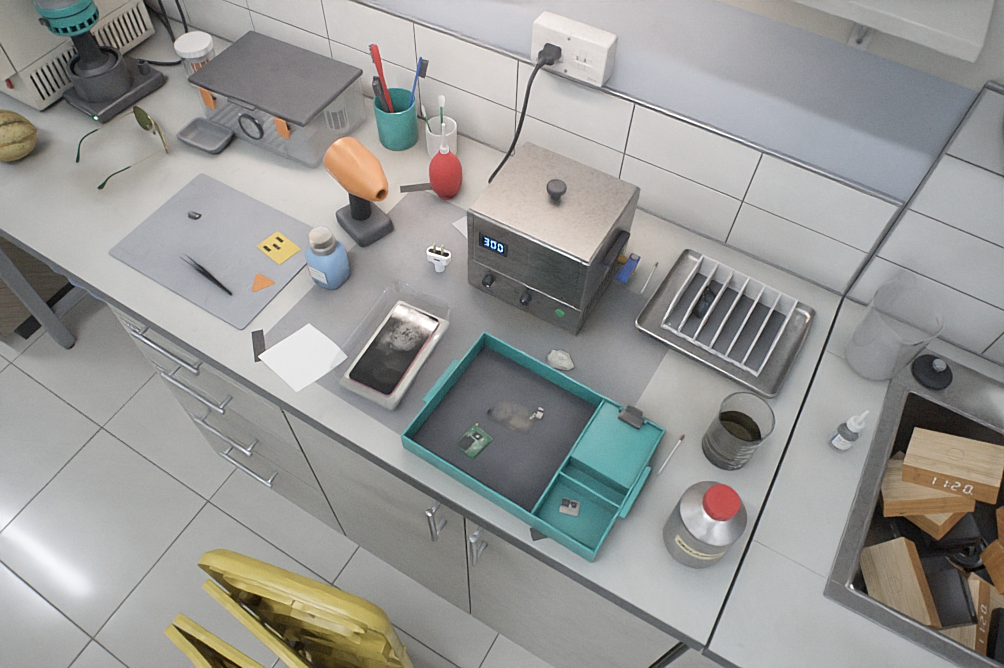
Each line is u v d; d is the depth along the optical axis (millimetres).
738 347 1042
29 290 1818
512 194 981
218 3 1396
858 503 914
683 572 862
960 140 840
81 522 1743
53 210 1184
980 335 1026
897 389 1014
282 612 1080
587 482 923
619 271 1131
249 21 1388
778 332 1046
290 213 1188
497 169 1161
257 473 1672
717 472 938
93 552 1701
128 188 1216
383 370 989
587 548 841
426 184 1233
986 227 901
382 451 945
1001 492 1052
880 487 927
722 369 1027
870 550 980
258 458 1531
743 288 1056
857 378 1026
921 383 1021
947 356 1051
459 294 1098
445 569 1358
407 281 1110
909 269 1014
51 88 1341
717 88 977
